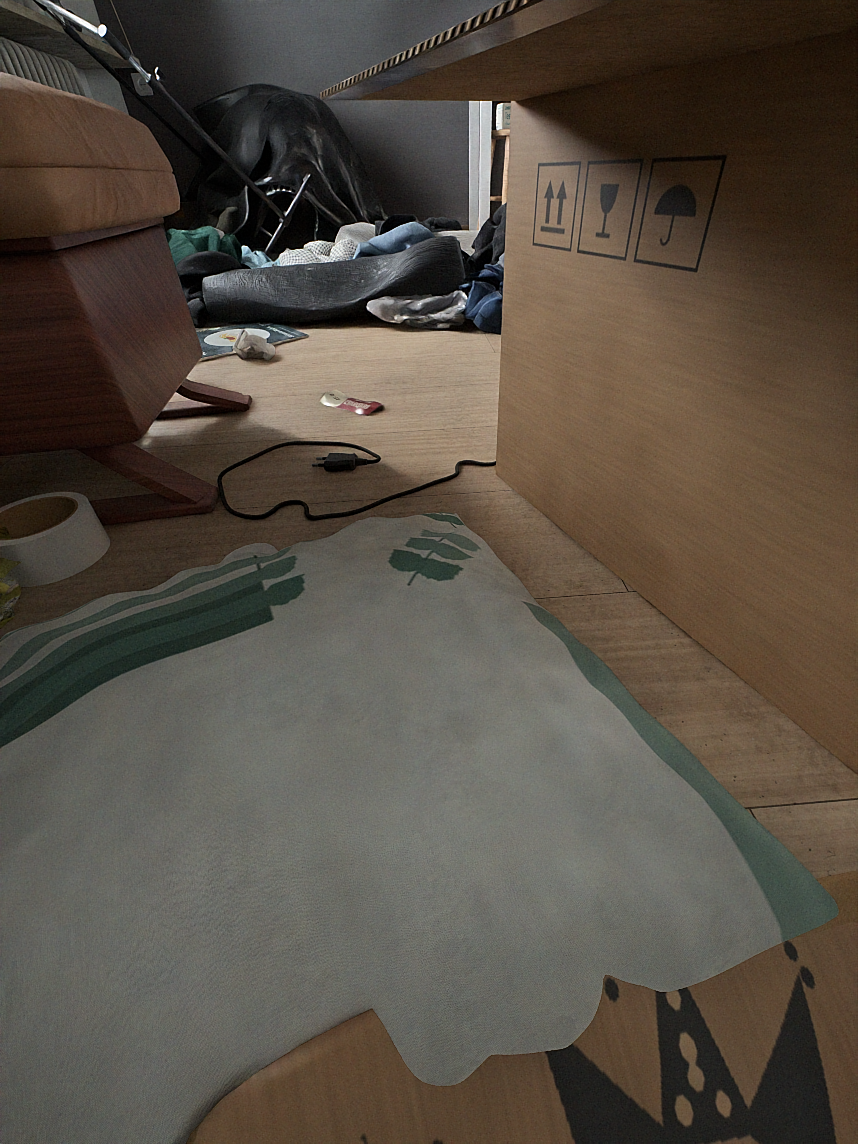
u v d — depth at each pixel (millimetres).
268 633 254
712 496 334
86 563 496
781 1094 172
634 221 325
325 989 162
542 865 191
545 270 417
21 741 232
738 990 187
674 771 223
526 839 195
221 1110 140
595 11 167
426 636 259
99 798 198
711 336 301
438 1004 161
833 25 198
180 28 2382
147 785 199
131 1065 146
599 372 395
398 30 2433
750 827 214
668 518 375
